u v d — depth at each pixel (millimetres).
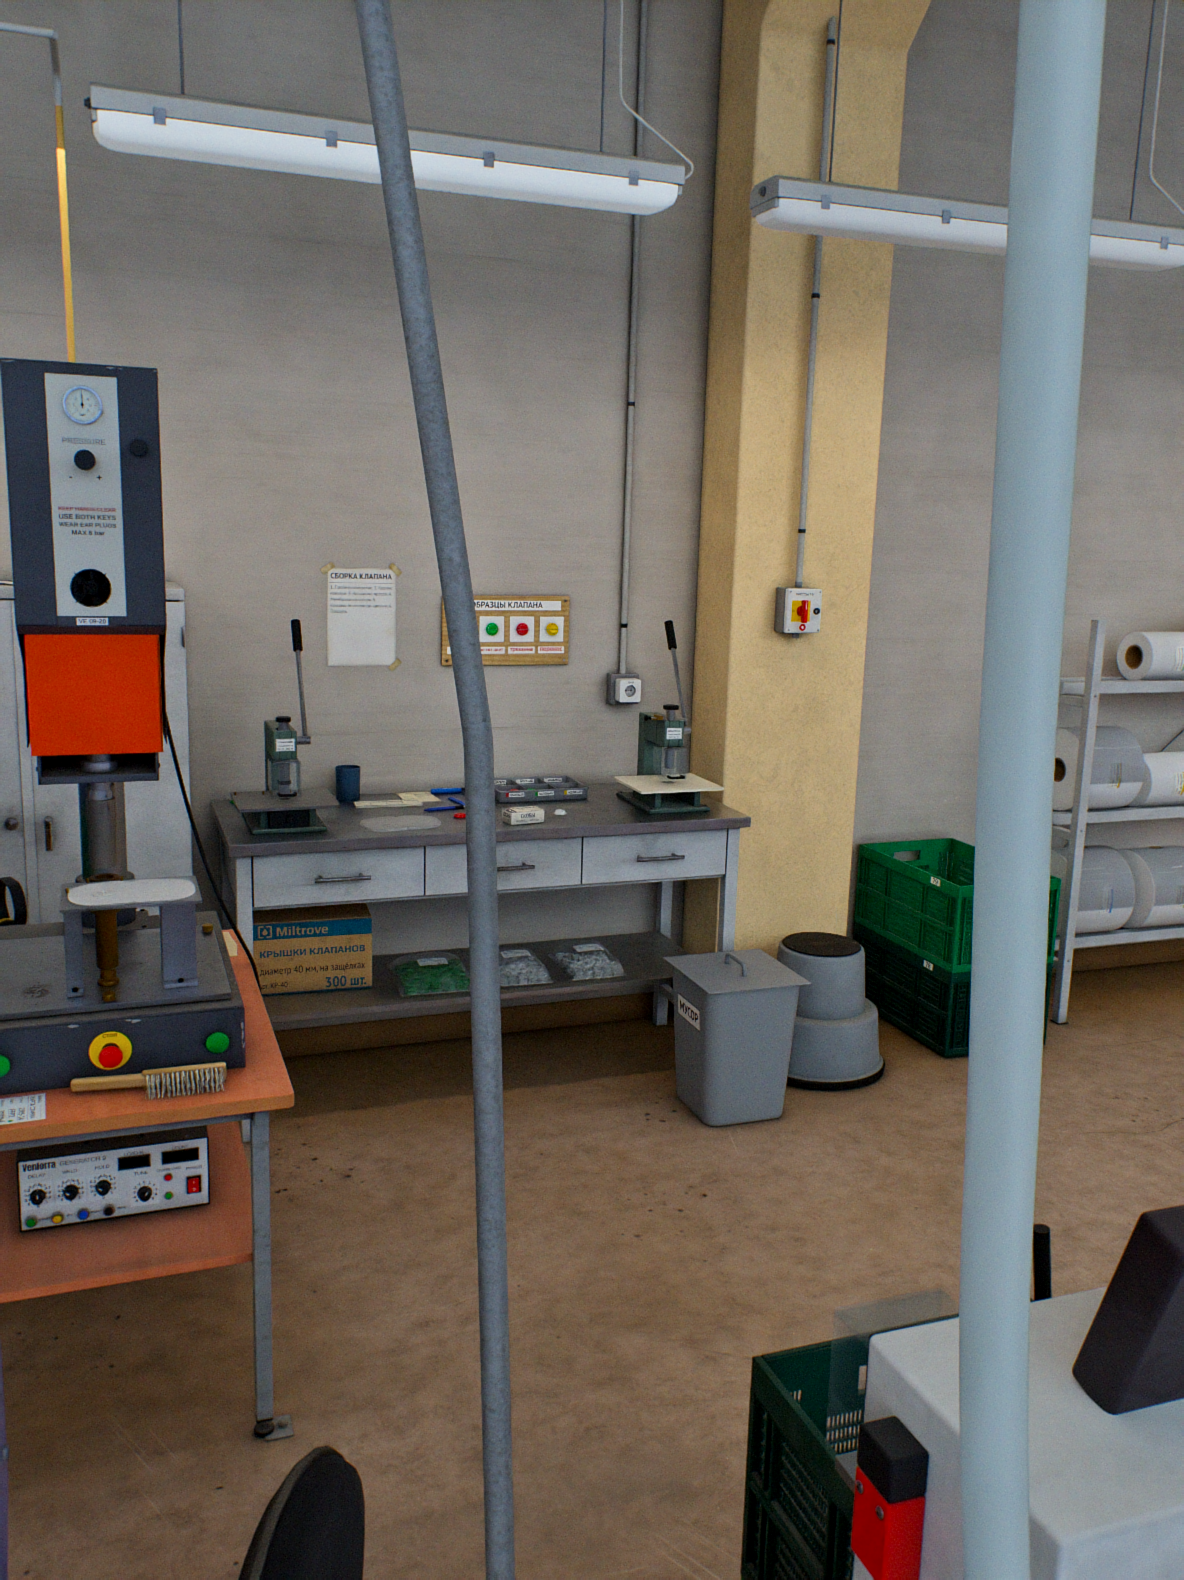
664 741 4010
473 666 580
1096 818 4784
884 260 4127
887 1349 672
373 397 3943
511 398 4086
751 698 4255
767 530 4163
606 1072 4179
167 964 2446
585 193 2985
